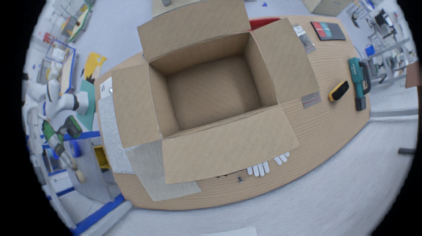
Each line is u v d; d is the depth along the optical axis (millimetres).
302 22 527
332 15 1530
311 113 478
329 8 1316
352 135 461
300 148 464
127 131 273
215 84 488
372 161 212
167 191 445
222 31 335
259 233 242
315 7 1352
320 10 1420
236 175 456
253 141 280
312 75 275
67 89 1181
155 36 310
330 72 498
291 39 293
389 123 254
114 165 450
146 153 460
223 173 248
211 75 492
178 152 288
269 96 374
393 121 223
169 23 303
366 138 373
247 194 445
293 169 454
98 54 1473
